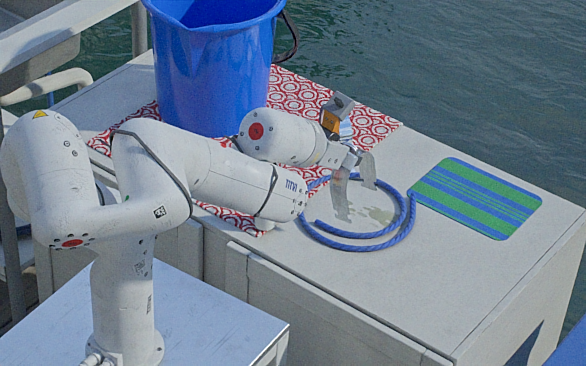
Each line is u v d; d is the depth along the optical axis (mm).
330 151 1813
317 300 1998
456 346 1904
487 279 2031
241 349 1936
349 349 2018
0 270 2710
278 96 2426
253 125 1697
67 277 2489
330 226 2104
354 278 2017
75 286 2032
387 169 2259
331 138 1828
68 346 1922
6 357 1897
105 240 1463
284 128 1689
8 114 3206
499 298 1996
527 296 2060
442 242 2101
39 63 2558
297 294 2024
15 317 2765
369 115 2385
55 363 1892
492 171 2270
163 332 1957
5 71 2352
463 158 2298
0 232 2799
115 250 1710
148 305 1826
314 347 2077
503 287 2017
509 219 2157
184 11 2361
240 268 2087
